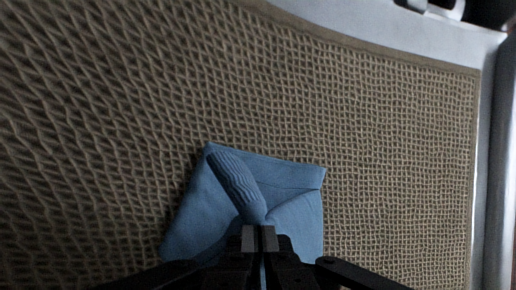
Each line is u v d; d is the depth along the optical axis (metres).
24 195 0.247
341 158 0.324
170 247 0.267
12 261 0.250
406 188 0.360
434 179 0.373
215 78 0.272
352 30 0.312
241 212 0.171
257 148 0.291
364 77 0.321
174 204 0.272
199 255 0.207
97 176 0.255
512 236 0.408
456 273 0.410
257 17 0.280
